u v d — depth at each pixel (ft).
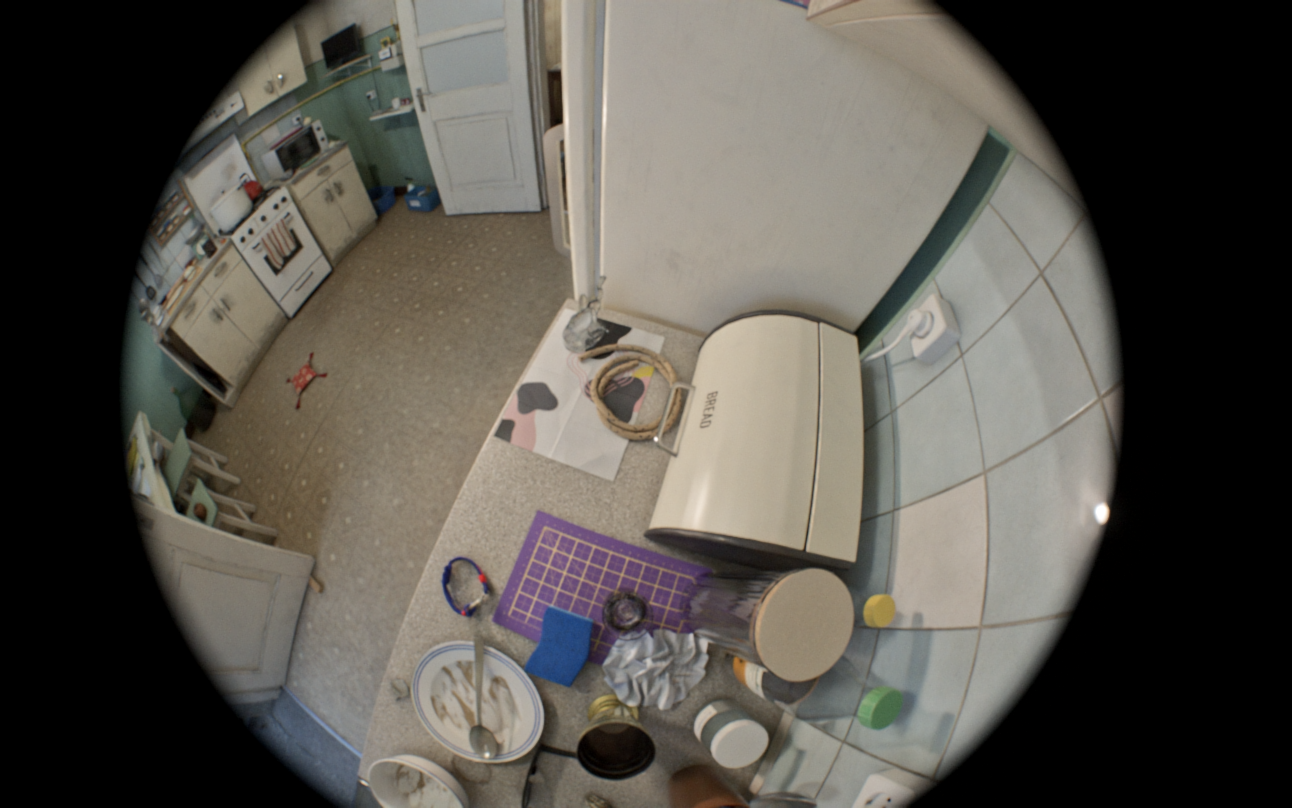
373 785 0.562
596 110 1.226
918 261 1.327
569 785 0.885
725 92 0.972
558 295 6.067
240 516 3.481
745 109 1.006
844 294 1.549
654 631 1.278
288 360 5.164
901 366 1.346
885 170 0.947
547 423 1.801
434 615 1.279
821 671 0.631
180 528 1.232
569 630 1.229
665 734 1.059
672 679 1.195
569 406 1.857
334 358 5.225
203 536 1.549
